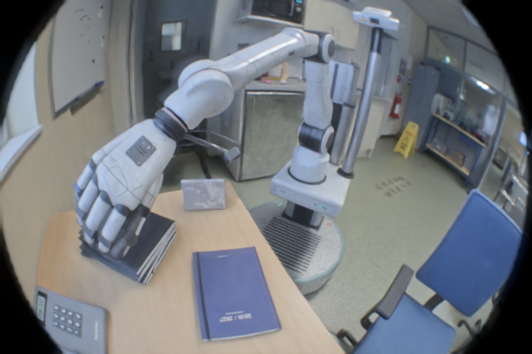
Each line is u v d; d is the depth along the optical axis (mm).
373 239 1531
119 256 243
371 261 1341
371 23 534
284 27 1689
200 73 292
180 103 294
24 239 255
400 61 2884
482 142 2264
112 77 1423
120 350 224
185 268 430
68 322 189
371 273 1250
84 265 354
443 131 3245
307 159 819
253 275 420
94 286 321
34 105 344
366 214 1792
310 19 1628
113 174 240
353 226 1650
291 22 1545
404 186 2292
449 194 2267
